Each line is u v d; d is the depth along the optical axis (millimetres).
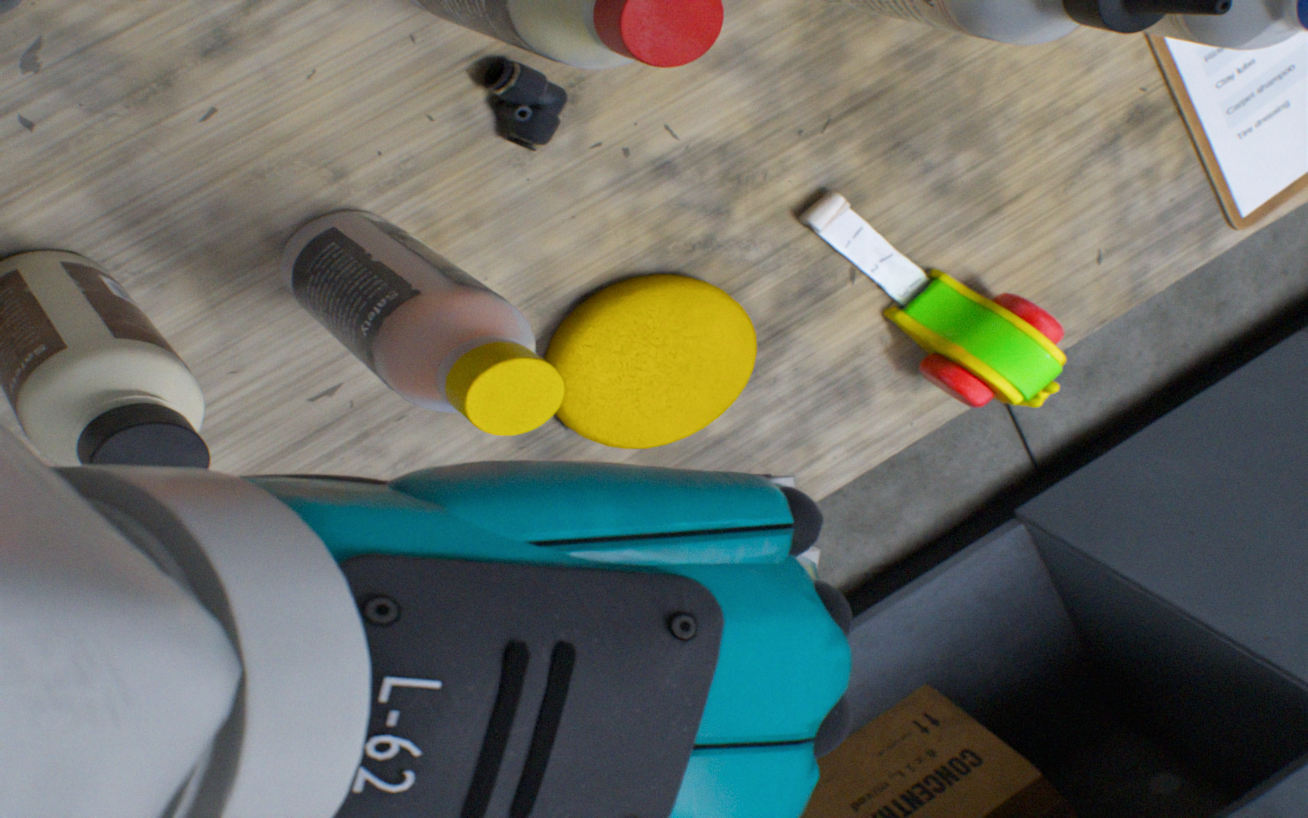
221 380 628
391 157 611
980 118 734
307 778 118
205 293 606
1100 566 2041
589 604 144
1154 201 816
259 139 584
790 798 164
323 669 118
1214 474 2072
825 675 162
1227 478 2058
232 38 560
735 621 153
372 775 132
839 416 793
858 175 719
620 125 650
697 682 150
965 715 2171
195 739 99
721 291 698
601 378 686
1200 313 2264
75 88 545
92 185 565
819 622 161
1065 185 781
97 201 569
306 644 118
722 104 667
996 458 2227
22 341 497
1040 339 742
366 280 548
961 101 724
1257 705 1953
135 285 591
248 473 655
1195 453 2115
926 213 750
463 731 135
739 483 161
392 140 608
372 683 131
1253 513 1994
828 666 162
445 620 134
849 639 2116
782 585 160
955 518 2254
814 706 162
